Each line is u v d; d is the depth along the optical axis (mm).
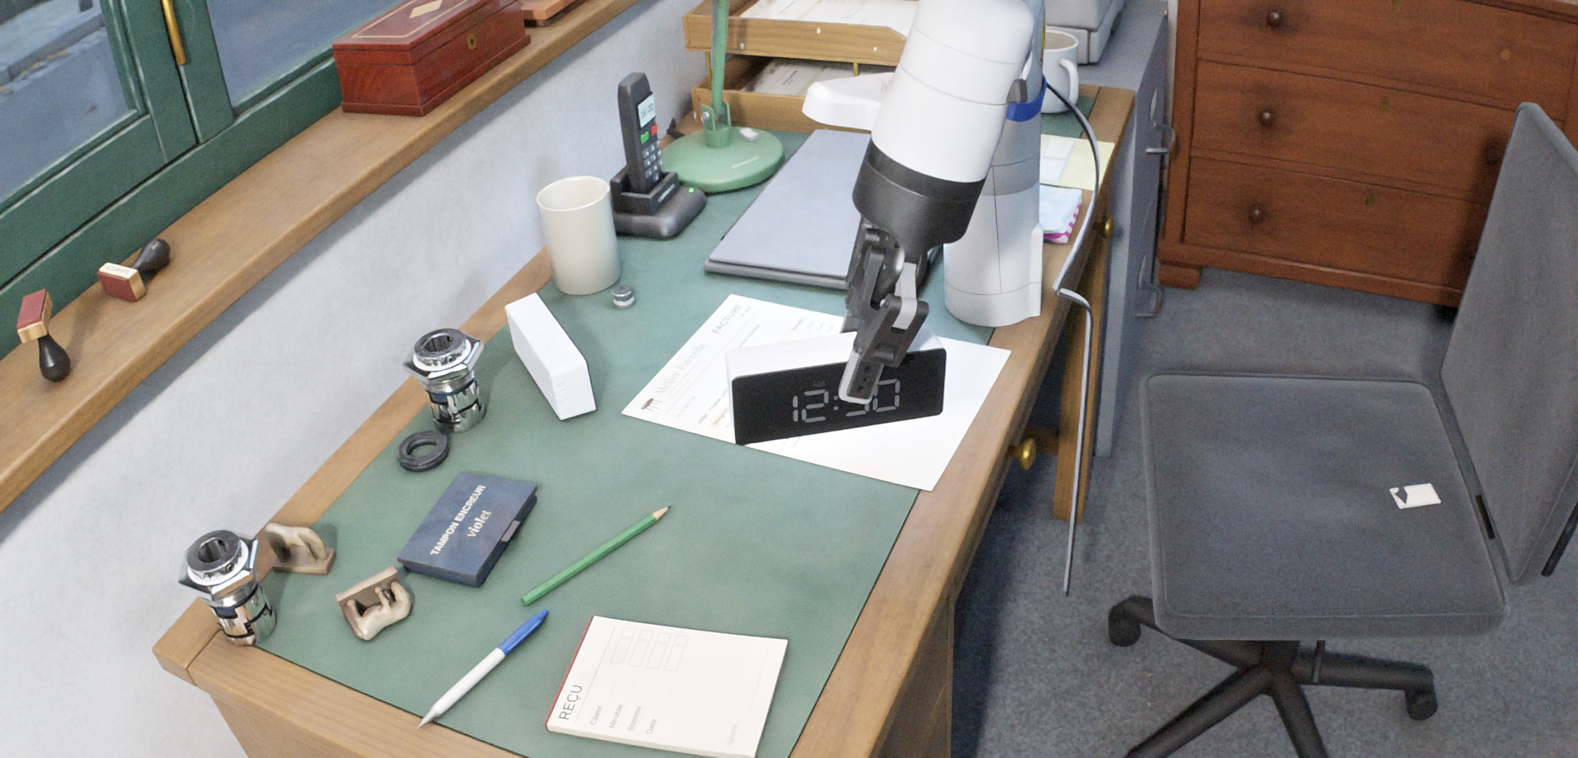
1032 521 2030
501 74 1243
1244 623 1219
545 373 1076
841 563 916
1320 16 2131
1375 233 2327
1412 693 1573
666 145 1565
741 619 874
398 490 1018
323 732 791
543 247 1362
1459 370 1407
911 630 853
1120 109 1576
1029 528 2017
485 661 836
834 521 956
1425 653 1678
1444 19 2023
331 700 817
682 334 1193
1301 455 1423
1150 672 1729
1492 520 1258
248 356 996
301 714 805
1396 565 1236
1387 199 2276
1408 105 2150
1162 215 2876
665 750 775
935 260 1277
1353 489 1357
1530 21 1944
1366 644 1714
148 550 899
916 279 732
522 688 826
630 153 1332
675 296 1253
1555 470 1092
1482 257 1353
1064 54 1522
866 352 746
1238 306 2526
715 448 1042
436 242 1239
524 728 795
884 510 962
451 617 888
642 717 791
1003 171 1073
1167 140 2914
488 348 1196
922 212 713
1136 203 1936
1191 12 2234
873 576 902
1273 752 1572
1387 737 1558
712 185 1427
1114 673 1735
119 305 899
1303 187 2341
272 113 1128
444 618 887
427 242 1224
